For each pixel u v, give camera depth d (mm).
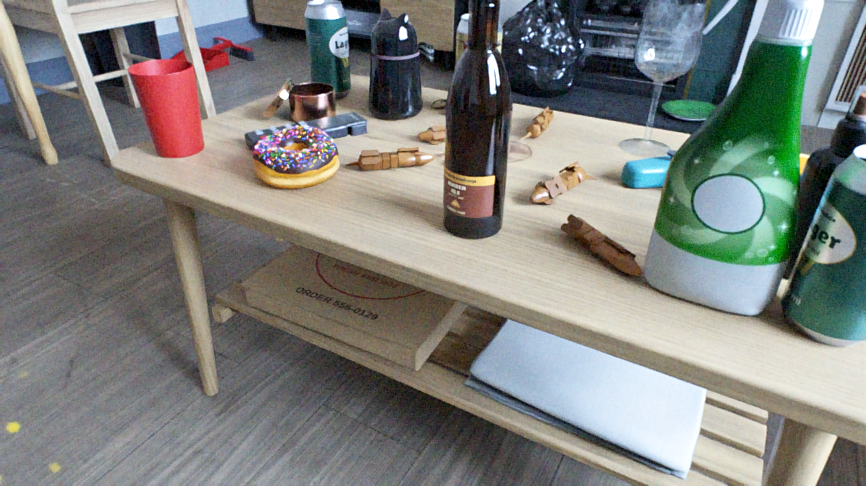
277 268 916
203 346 929
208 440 912
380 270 573
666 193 477
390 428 933
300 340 1111
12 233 1442
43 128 1740
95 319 1162
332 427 934
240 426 935
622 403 709
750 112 414
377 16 2827
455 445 905
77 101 2300
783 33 387
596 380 743
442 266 549
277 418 949
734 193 438
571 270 544
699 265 477
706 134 438
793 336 467
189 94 730
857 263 415
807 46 386
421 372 780
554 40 2144
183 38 1894
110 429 930
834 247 423
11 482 850
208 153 774
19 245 1395
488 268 546
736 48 2112
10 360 1063
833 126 2086
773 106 405
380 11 2879
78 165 1787
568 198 670
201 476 857
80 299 1217
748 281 466
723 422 713
